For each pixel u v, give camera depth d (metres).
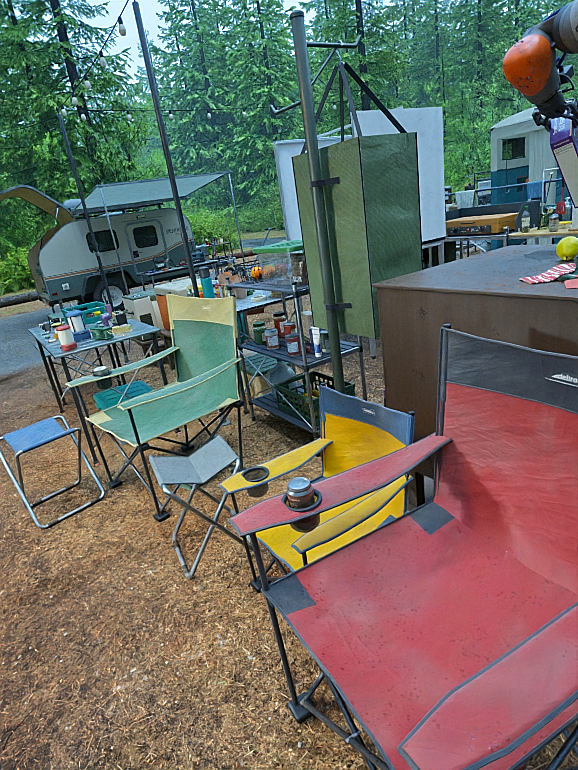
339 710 1.304
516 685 0.684
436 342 1.628
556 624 0.776
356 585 1.218
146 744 1.295
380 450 1.663
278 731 1.276
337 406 1.769
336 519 1.396
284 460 1.770
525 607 1.077
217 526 1.807
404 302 1.693
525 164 8.056
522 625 1.047
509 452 1.226
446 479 1.368
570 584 1.069
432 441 1.338
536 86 1.452
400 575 1.237
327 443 1.817
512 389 1.178
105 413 2.573
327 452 1.850
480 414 1.264
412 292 1.648
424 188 3.889
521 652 0.736
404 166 1.881
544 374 1.097
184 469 1.891
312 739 1.244
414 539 1.317
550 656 0.721
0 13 16.489
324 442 1.824
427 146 3.804
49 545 2.215
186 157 36.248
